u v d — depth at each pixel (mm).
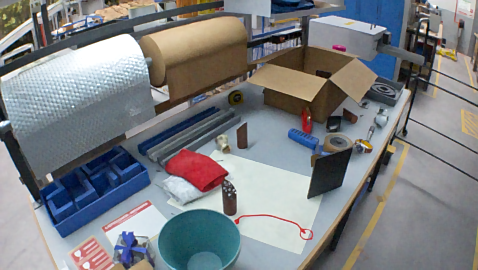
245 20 1493
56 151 918
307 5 1190
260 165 936
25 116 477
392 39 2928
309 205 776
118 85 652
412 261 1361
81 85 576
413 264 1341
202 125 1089
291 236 686
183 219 621
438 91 3599
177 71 820
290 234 691
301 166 926
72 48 907
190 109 1278
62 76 545
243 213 759
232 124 1132
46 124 524
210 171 830
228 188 721
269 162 949
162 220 731
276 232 699
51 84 525
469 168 2037
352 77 1127
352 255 1478
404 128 2523
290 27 2001
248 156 979
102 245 642
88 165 854
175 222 608
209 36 878
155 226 712
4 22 4326
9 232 1473
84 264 580
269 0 958
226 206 732
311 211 756
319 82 1033
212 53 903
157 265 607
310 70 1510
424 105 3161
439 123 2765
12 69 574
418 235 1524
